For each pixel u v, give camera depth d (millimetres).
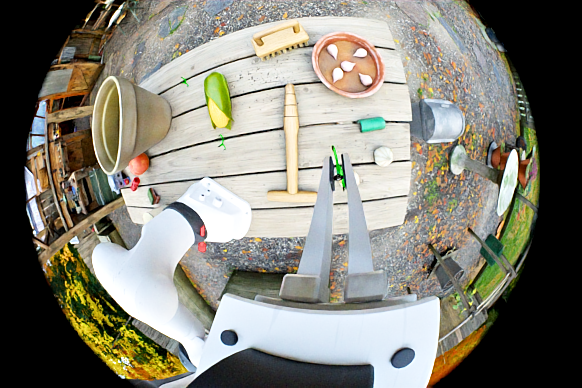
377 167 364
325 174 116
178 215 316
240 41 312
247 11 867
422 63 781
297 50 306
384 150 324
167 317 130
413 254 1343
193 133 407
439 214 1153
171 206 327
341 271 1516
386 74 289
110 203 1052
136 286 117
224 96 324
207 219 366
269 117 368
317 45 272
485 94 578
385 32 244
